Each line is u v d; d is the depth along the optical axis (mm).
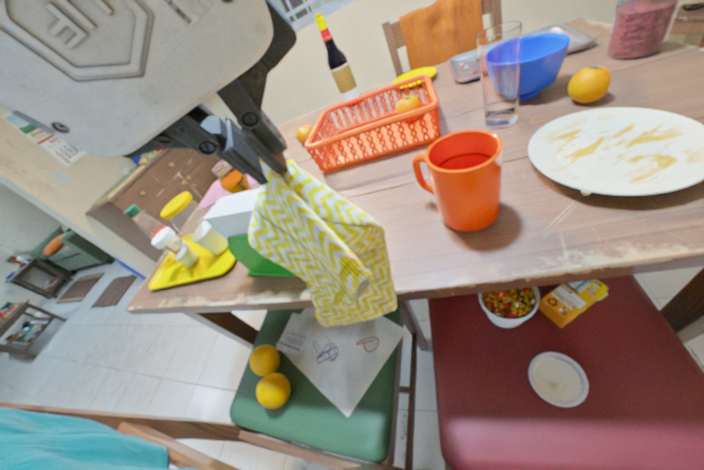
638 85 351
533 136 342
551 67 379
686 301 369
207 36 78
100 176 1702
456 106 529
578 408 343
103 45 69
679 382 312
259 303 369
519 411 372
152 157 1845
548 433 340
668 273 742
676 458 271
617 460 293
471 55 693
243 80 112
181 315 1667
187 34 75
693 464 262
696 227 200
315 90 1910
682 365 322
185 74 85
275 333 676
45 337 2418
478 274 265
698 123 245
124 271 2651
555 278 236
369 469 363
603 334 388
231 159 139
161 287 500
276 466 839
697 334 392
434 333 521
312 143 541
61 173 1486
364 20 1525
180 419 453
